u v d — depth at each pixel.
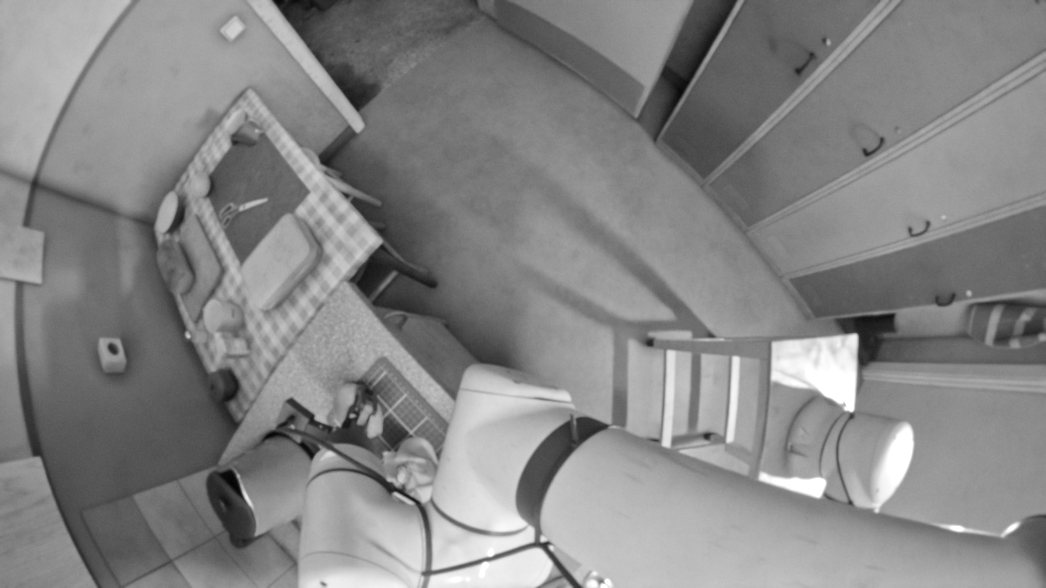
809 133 0.717
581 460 0.203
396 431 0.554
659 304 1.442
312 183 0.764
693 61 1.285
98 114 0.318
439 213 1.517
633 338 1.436
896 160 0.452
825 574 0.070
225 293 0.755
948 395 0.576
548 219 1.493
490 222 1.503
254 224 0.765
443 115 1.561
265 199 0.762
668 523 0.144
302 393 0.570
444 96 1.572
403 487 0.512
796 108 0.692
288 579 0.479
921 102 0.255
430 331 1.056
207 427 0.626
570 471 0.201
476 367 0.305
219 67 0.672
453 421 0.298
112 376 0.385
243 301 0.749
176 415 0.544
